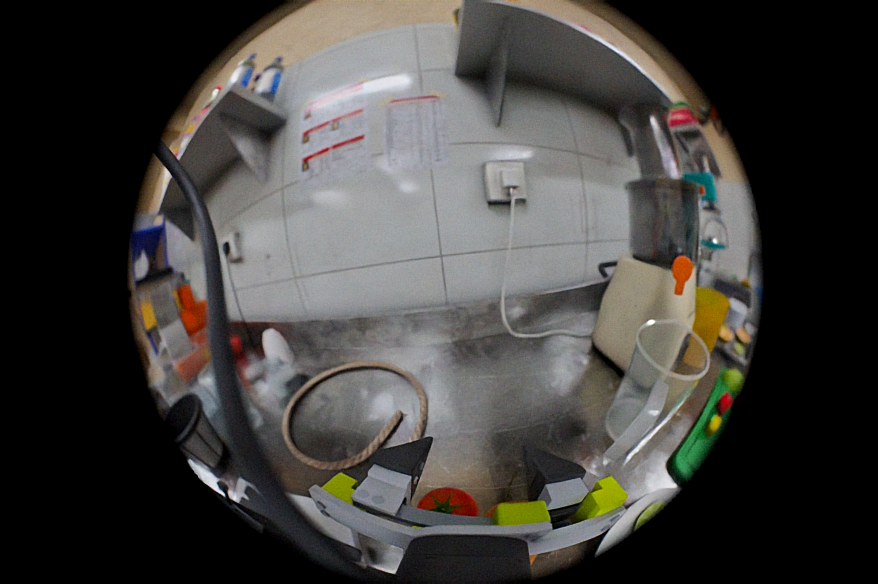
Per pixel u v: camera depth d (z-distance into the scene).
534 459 0.075
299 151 0.316
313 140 0.313
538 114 0.324
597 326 0.289
